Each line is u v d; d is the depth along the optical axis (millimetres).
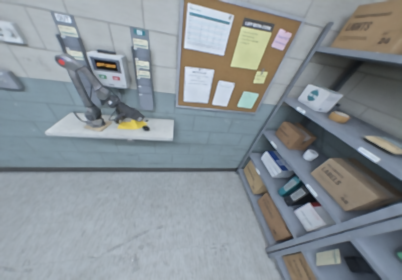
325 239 823
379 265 616
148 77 970
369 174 825
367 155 664
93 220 1295
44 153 1397
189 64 952
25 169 1527
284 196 1285
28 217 1235
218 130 1437
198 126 1369
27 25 739
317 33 915
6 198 1324
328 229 810
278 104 1253
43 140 1282
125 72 890
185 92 1089
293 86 1172
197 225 1403
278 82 1131
